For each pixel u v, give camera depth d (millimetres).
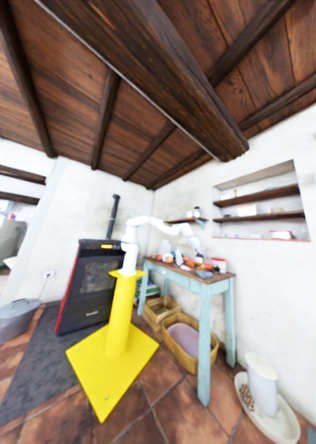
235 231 1173
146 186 2257
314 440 483
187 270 881
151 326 1025
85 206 1616
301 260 666
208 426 501
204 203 1312
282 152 851
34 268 1254
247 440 472
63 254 1410
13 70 685
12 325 815
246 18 504
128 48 504
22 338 838
